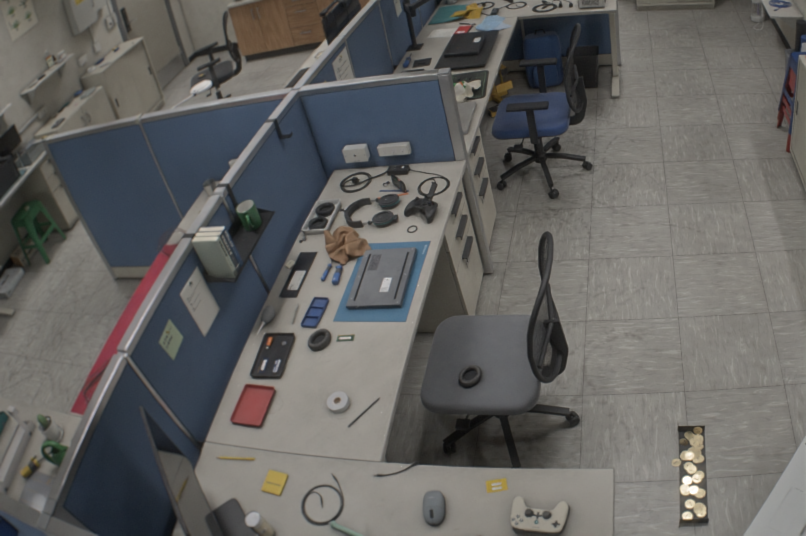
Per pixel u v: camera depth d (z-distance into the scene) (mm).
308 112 2825
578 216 3832
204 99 5737
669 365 2950
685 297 3280
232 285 2182
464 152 2989
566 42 5207
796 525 1920
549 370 2285
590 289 3361
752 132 4454
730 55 5444
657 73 5222
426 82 2750
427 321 3105
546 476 1737
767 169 4102
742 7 6358
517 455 2495
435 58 3976
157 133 2852
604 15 5057
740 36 5764
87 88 4766
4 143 3599
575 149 4394
